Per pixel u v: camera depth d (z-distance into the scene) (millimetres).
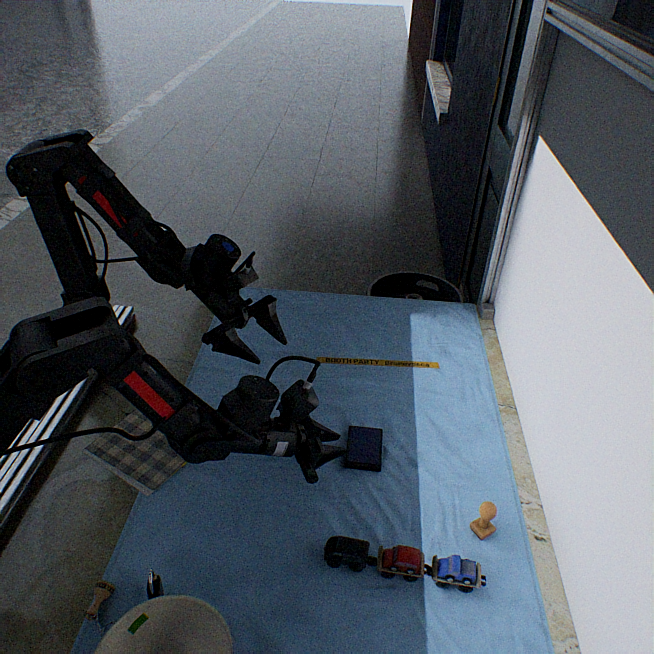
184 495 901
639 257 652
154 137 4870
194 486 916
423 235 3530
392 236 3507
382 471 951
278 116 5472
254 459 964
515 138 1130
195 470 942
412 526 868
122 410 1049
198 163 4407
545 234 992
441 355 1207
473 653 721
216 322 1279
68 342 621
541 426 938
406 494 915
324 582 791
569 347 842
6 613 745
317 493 912
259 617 749
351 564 794
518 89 1958
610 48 720
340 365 1171
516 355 1112
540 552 839
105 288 1084
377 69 7246
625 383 662
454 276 2826
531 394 1002
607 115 770
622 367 673
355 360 1184
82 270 1011
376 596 777
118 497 895
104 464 945
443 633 740
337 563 798
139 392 708
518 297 1129
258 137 4951
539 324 988
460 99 3089
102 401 1067
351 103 5921
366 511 887
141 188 3986
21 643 715
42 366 608
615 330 698
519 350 1094
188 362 1165
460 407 1081
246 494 906
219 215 3674
